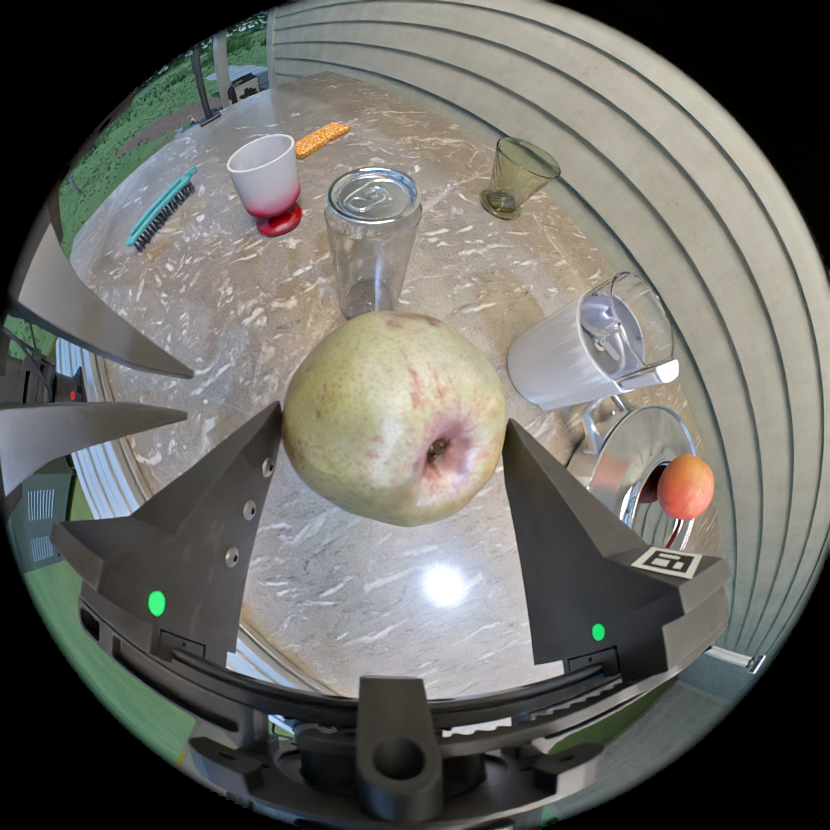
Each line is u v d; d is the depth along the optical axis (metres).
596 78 0.144
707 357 0.381
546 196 0.391
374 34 0.224
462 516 0.314
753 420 0.317
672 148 0.166
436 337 0.078
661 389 0.388
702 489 0.213
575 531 0.060
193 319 0.282
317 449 0.071
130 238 0.223
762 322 0.214
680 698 0.882
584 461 0.304
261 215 0.255
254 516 0.076
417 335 0.075
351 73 0.418
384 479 0.069
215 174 0.299
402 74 0.364
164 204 0.242
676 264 0.337
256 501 0.077
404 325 0.076
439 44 0.226
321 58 0.360
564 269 0.373
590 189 0.376
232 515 0.064
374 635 0.282
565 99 0.236
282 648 0.260
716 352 0.355
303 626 0.270
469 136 0.385
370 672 0.274
